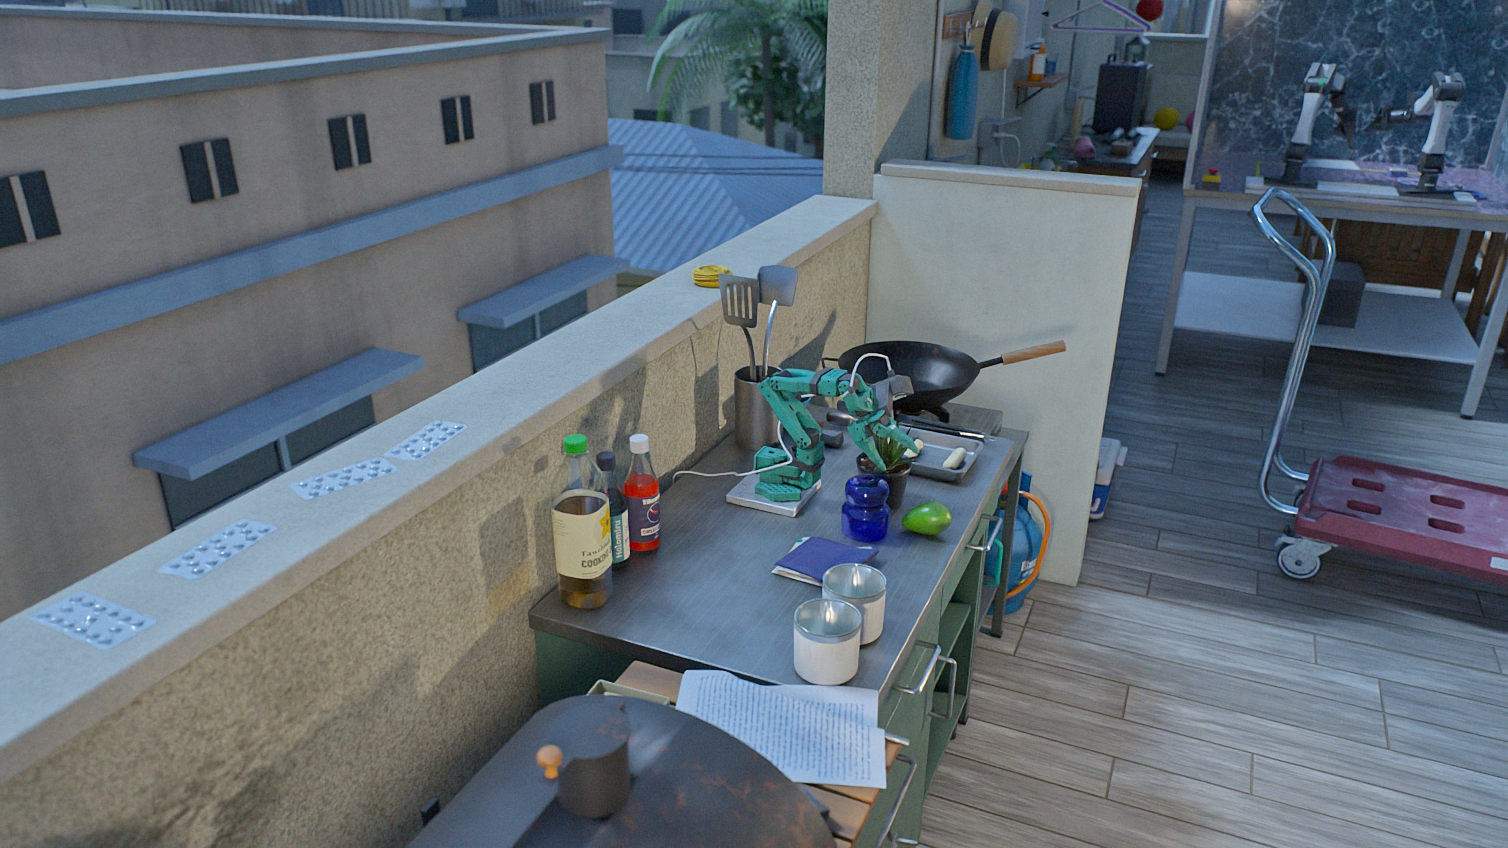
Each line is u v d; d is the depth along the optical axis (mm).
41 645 1068
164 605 1134
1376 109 4966
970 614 2425
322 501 1349
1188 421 4337
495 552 1609
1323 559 3356
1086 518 3115
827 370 1872
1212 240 7062
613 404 1860
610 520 1709
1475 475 3904
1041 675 2810
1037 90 5039
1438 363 4967
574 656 1666
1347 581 3240
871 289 3105
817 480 1964
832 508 1968
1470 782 2457
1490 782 2457
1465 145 4883
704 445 2243
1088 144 5323
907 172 2927
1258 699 2725
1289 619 3053
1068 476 3075
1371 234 5318
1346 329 4682
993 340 3013
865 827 1647
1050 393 3003
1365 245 5306
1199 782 2452
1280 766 2502
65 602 1138
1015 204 2844
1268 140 5189
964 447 2181
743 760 1110
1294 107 5093
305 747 1309
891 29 2897
